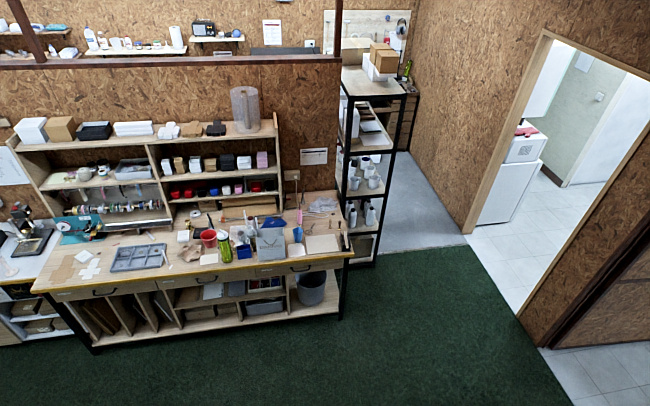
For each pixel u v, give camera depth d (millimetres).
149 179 2339
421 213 4141
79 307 2424
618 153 4475
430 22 4197
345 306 3139
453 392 2613
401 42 4687
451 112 3908
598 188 4662
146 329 2730
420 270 3480
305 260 2380
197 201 2777
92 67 2041
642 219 1986
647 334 2913
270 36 4360
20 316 2577
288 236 2529
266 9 4165
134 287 2290
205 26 4052
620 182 2093
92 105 2179
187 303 2590
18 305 2572
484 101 3309
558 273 2616
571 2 2310
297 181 2844
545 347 2916
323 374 2671
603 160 4508
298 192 2919
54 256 2306
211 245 2388
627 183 2053
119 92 2158
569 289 2530
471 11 3384
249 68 2207
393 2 4368
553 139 4669
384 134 2762
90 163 2356
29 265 2305
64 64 2005
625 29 1988
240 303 2771
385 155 5076
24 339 2684
